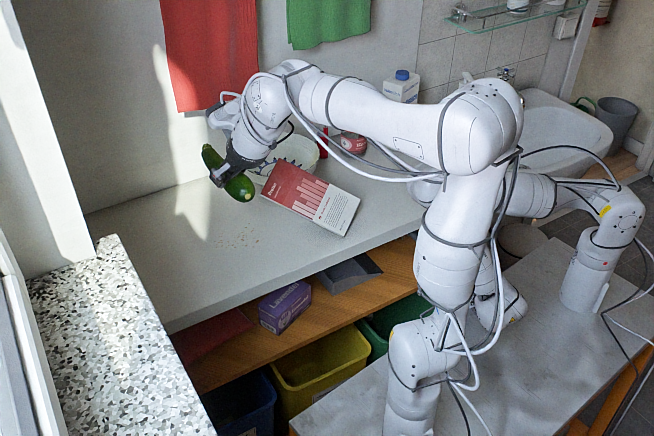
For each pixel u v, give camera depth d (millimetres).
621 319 1358
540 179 1153
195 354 1353
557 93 2123
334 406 1171
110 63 1193
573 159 1642
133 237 1290
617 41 3104
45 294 682
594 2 1917
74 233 703
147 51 1221
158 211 1363
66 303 672
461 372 1238
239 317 1434
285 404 1667
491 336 1314
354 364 1656
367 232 1312
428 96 1750
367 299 1529
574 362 1261
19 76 572
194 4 1134
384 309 2173
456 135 613
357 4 1336
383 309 2175
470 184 721
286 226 1325
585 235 1282
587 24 1963
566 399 1189
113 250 743
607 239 1222
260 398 1693
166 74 1272
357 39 1498
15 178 627
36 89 588
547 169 1602
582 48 2025
